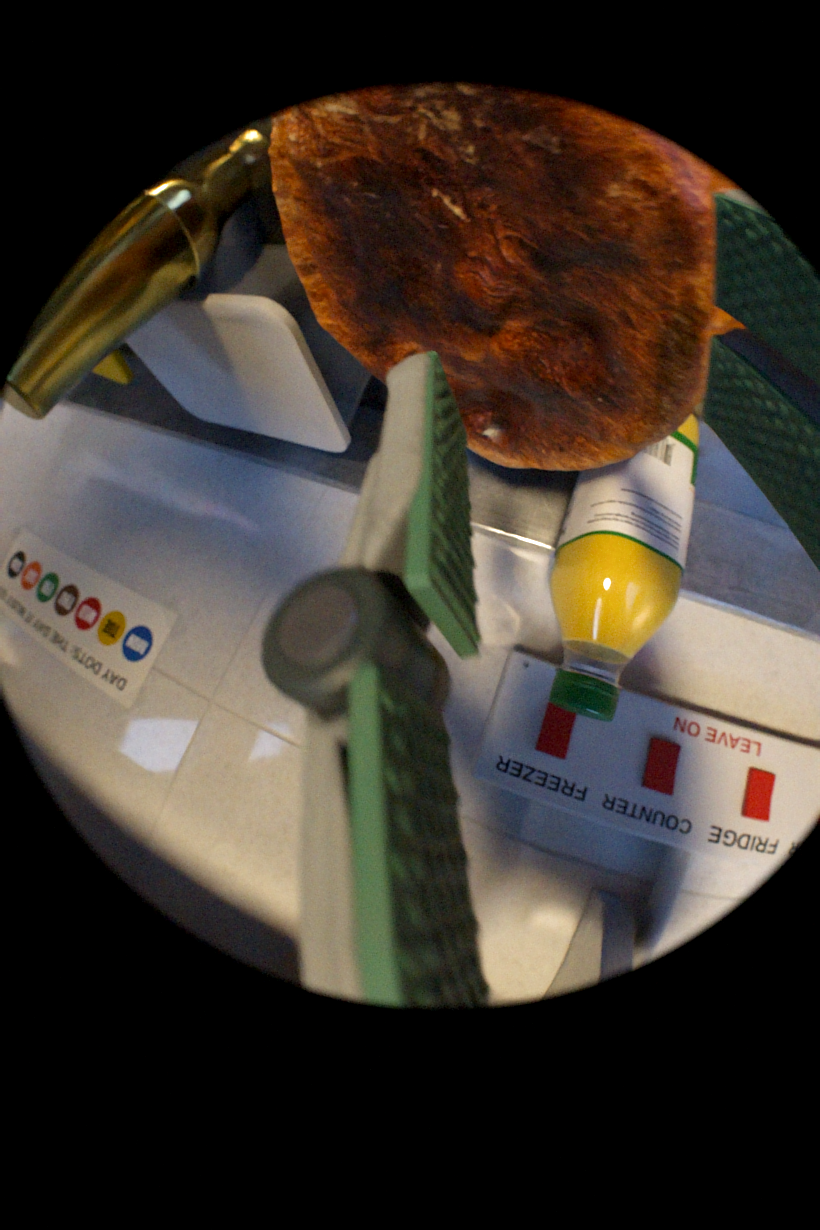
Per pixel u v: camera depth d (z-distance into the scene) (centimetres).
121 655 36.7
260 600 38.5
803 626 32.3
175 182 18.7
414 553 5.6
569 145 8.9
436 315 18.3
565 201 10.5
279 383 30.1
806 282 5.3
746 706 31.9
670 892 24.9
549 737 28.4
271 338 25.7
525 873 28.3
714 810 26.1
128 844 29.8
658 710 29.2
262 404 33.9
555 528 37.5
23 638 38.1
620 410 17.0
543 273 13.7
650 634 24.2
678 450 27.3
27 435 50.9
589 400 17.7
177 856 29.5
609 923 23.0
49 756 32.9
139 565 40.8
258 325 24.9
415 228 14.5
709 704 32.3
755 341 8.3
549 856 28.7
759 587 34.0
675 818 26.1
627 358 14.5
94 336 18.6
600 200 9.9
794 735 30.5
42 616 38.9
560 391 18.3
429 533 5.8
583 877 27.9
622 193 9.4
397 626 5.3
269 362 28.2
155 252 19.3
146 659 36.5
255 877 28.9
